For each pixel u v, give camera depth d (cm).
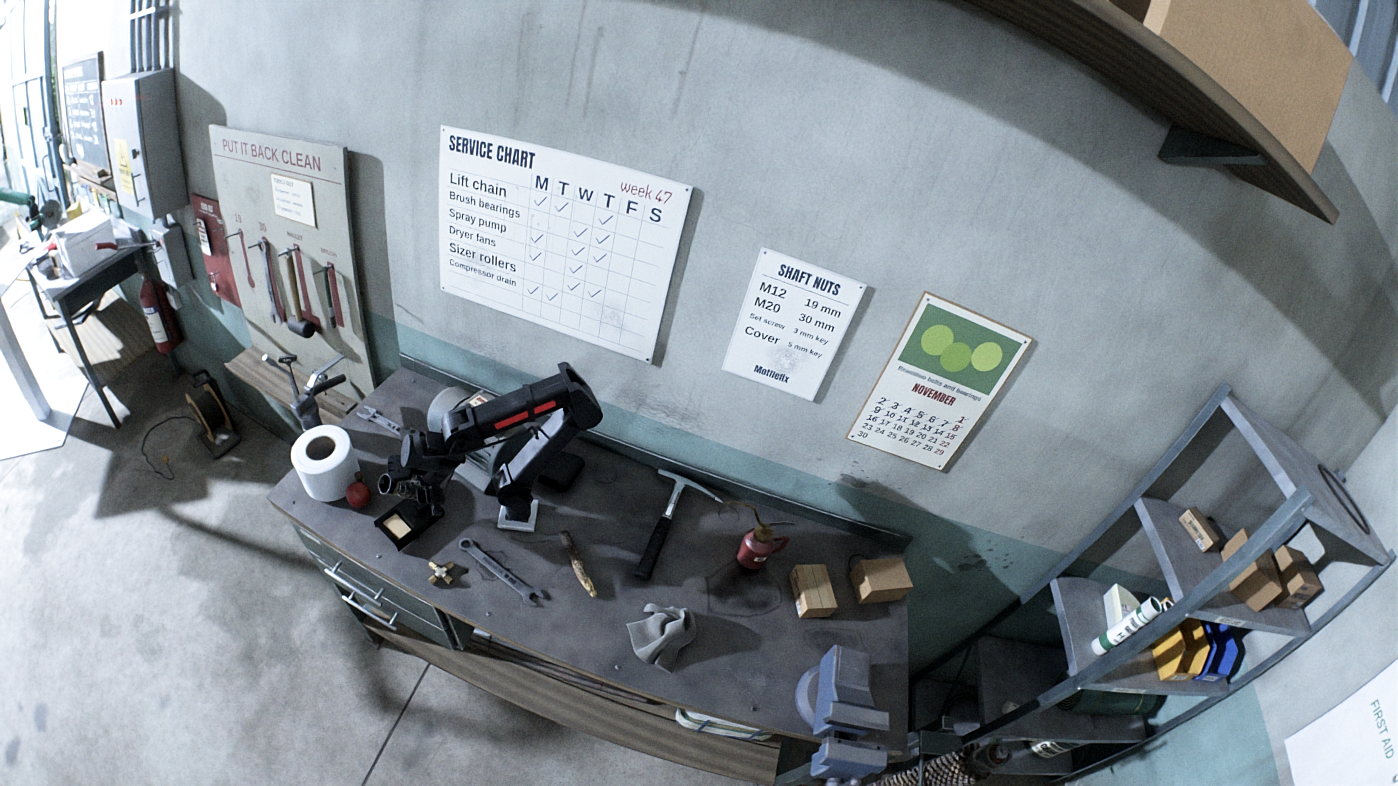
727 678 93.7
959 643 160.6
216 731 91.1
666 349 114.4
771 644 102.2
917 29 67.3
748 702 90.4
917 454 115.0
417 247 112.7
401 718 128.0
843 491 127.7
